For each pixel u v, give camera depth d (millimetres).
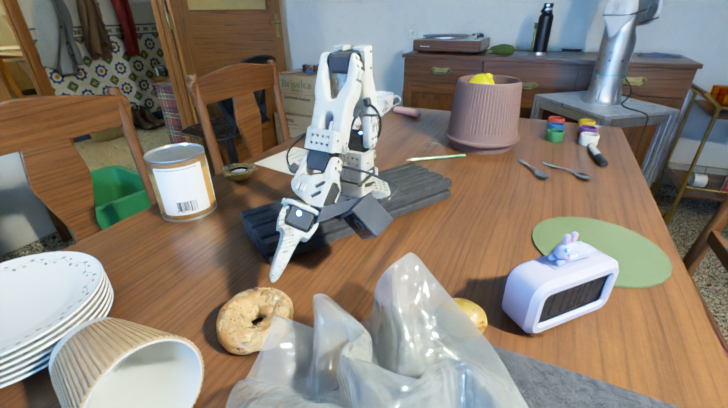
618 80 1551
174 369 364
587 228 623
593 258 426
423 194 686
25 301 427
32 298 431
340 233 604
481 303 473
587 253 413
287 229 436
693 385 367
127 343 301
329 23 2885
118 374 384
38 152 776
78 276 459
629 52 1501
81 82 3477
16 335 379
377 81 2919
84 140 3599
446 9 2479
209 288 507
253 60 2024
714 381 371
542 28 2030
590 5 2139
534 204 708
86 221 871
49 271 472
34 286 450
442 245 590
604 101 1586
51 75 3257
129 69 3848
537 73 2022
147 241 613
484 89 883
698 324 437
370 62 494
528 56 2067
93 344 312
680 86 1780
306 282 515
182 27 2289
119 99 891
